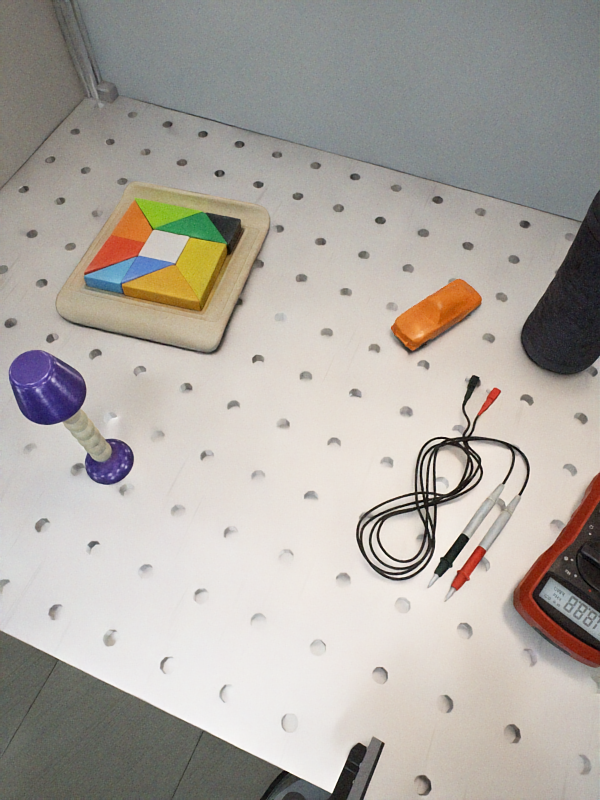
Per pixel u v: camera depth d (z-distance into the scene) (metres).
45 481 0.518
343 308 0.604
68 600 0.470
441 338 0.586
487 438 0.525
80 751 1.041
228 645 0.454
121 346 0.584
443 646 0.452
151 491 0.513
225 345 0.584
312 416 0.546
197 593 0.482
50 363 0.380
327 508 0.505
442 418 0.544
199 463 0.525
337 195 0.680
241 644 0.454
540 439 0.533
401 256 0.636
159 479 0.518
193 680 0.442
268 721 0.429
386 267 0.629
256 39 0.628
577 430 0.537
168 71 0.707
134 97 0.762
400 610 0.476
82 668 0.447
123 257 0.597
